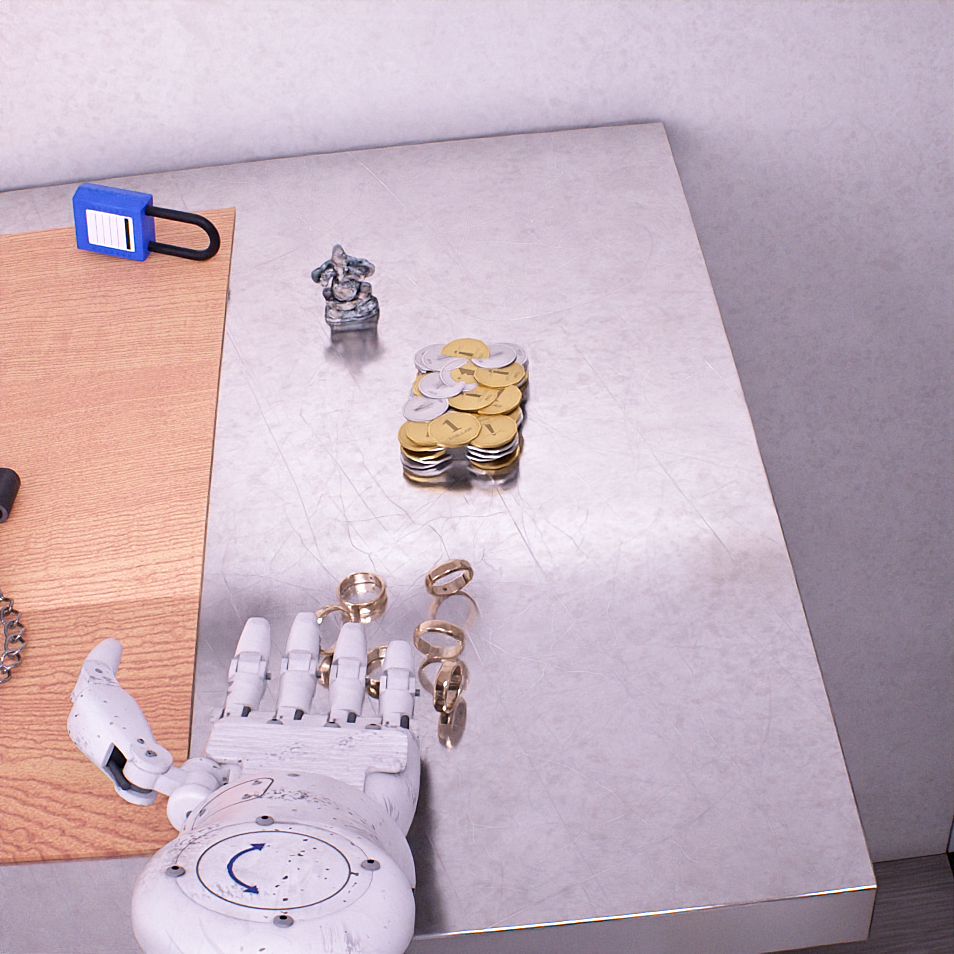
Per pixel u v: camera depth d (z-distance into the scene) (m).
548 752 0.709
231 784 0.531
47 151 1.086
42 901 0.667
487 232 1.009
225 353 0.938
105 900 0.666
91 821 0.694
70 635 0.777
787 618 0.756
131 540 0.824
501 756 0.710
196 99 1.071
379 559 0.805
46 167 1.094
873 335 1.227
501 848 0.674
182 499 0.844
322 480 0.851
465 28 1.051
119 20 1.030
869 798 1.580
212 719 0.635
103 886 0.672
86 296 0.987
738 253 1.174
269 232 1.028
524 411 0.880
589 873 0.661
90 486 0.857
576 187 1.040
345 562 0.805
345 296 0.941
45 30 1.030
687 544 0.797
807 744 0.701
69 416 0.902
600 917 0.645
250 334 0.949
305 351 0.933
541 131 1.103
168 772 0.573
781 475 1.309
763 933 0.659
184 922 0.433
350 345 0.934
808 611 1.408
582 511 0.820
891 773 1.558
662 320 0.930
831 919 0.657
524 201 1.032
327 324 0.951
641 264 0.972
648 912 0.645
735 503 0.816
